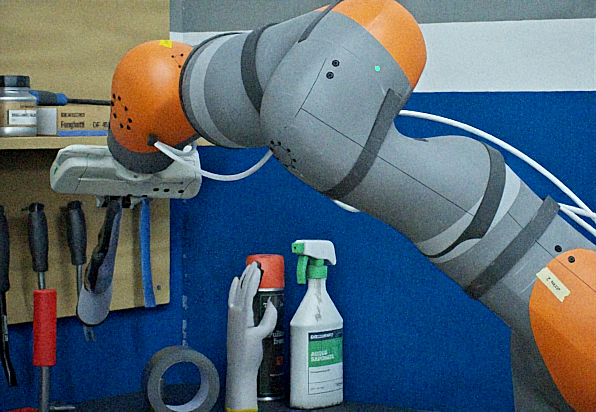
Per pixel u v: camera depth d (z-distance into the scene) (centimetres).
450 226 190.0
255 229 306.0
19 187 281.3
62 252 289.2
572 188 270.2
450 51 282.8
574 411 196.9
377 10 189.5
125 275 301.5
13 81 267.2
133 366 305.6
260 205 305.4
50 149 286.8
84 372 295.8
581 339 189.0
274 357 292.1
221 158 310.4
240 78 200.0
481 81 279.5
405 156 187.7
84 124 277.1
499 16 277.5
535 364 195.4
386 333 290.2
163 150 218.9
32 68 283.5
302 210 300.1
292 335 282.8
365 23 188.0
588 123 268.5
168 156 227.0
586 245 193.3
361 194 187.7
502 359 277.5
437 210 189.2
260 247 305.4
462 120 281.5
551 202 196.5
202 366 270.8
